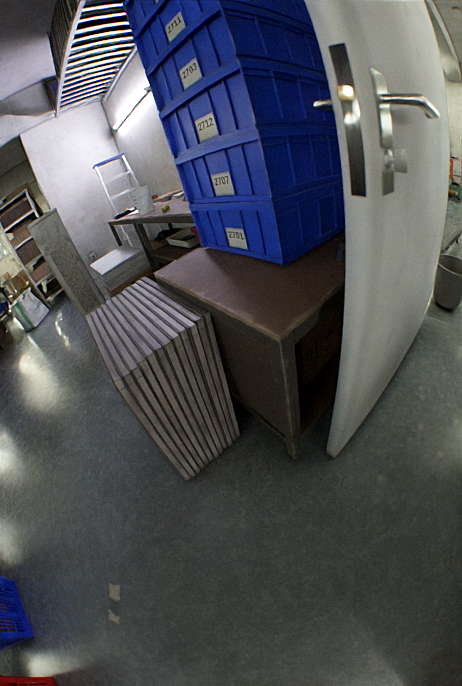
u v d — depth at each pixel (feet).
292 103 1.184
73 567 2.163
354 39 0.285
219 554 2.241
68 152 6.472
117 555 2.323
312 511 2.384
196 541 2.393
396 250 1.156
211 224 2.383
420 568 1.502
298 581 1.852
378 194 0.768
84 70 2.904
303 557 2.036
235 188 1.778
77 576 2.064
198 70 1.011
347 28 0.251
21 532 2.534
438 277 3.650
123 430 3.804
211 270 2.270
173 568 2.170
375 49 0.340
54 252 4.026
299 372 2.743
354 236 0.959
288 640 1.362
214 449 3.008
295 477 2.725
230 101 1.127
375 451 2.652
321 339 2.685
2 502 2.992
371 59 0.367
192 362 2.158
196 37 0.735
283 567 2.004
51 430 4.168
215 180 1.875
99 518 2.735
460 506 1.765
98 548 2.398
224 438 3.062
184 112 1.449
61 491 3.117
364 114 0.524
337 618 1.428
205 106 1.284
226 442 3.122
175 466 2.667
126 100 5.027
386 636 1.077
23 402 5.149
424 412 2.760
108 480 3.174
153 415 2.090
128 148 7.263
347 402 1.829
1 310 13.443
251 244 2.141
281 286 1.783
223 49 0.772
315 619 1.485
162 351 1.888
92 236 9.336
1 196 9.911
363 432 2.875
